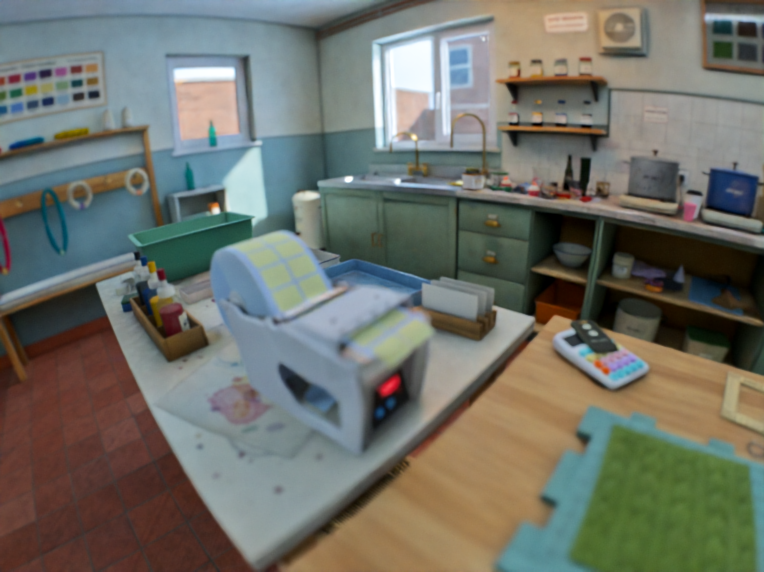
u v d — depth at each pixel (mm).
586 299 1803
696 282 1671
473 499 351
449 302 723
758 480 272
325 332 406
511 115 2190
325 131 3633
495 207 1990
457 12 2252
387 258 2727
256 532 333
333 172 3754
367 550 301
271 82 3060
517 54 2109
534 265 2047
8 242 1688
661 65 1544
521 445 417
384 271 990
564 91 2005
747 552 203
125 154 2310
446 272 2392
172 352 649
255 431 482
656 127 1700
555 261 2100
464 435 443
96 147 2125
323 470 421
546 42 1948
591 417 431
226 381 594
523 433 436
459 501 350
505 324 749
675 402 443
